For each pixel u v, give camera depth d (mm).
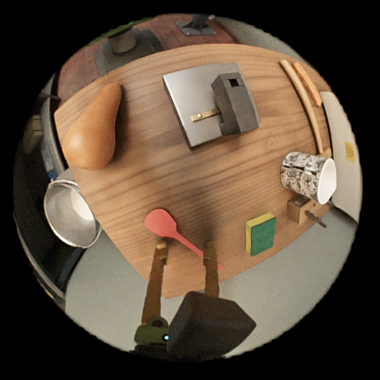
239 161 203
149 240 222
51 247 759
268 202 236
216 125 158
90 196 185
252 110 112
